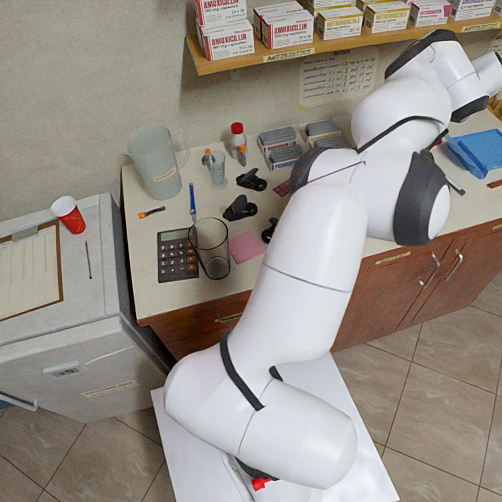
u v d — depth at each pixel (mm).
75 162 1146
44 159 1101
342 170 462
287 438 400
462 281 1346
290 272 395
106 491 1433
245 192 1090
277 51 839
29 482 1457
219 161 1172
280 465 400
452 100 655
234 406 418
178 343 1084
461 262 1190
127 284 1132
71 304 986
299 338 396
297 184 485
